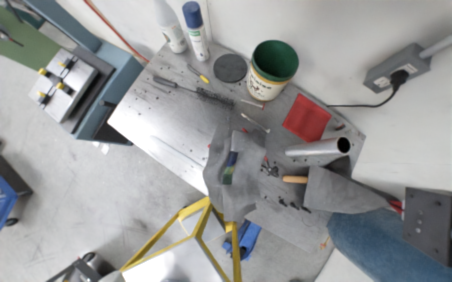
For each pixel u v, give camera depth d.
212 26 0.467
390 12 0.189
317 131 0.469
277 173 0.449
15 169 1.307
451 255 0.102
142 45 0.969
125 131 0.478
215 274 0.406
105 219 1.249
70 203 1.265
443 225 0.111
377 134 0.463
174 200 1.277
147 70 0.506
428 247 0.122
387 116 0.372
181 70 0.504
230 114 0.483
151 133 0.477
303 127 0.471
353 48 0.279
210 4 0.380
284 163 0.464
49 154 1.329
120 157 1.324
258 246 1.224
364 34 0.241
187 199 1.279
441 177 0.417
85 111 0.745
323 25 0.275
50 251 1.198
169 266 0.409
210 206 0.775
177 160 0.466
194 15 0.318
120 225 1.244
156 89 0.496
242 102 0.488
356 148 0.468
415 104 0.287
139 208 1.266
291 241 0.433
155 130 0.478
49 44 1.085
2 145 1.344
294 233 0.436
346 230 0.742
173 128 0.478
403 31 0.199
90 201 1.270
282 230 0.438
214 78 0.499
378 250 0.534
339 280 0.977
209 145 0.453
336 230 0.816
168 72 0.504
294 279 1.178
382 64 0.258
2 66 1.487
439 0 0.146
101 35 1.270
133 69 0.881
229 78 0.487
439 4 0.149
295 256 1.208
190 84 0.497
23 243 1.203
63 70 0.686
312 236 0.434
